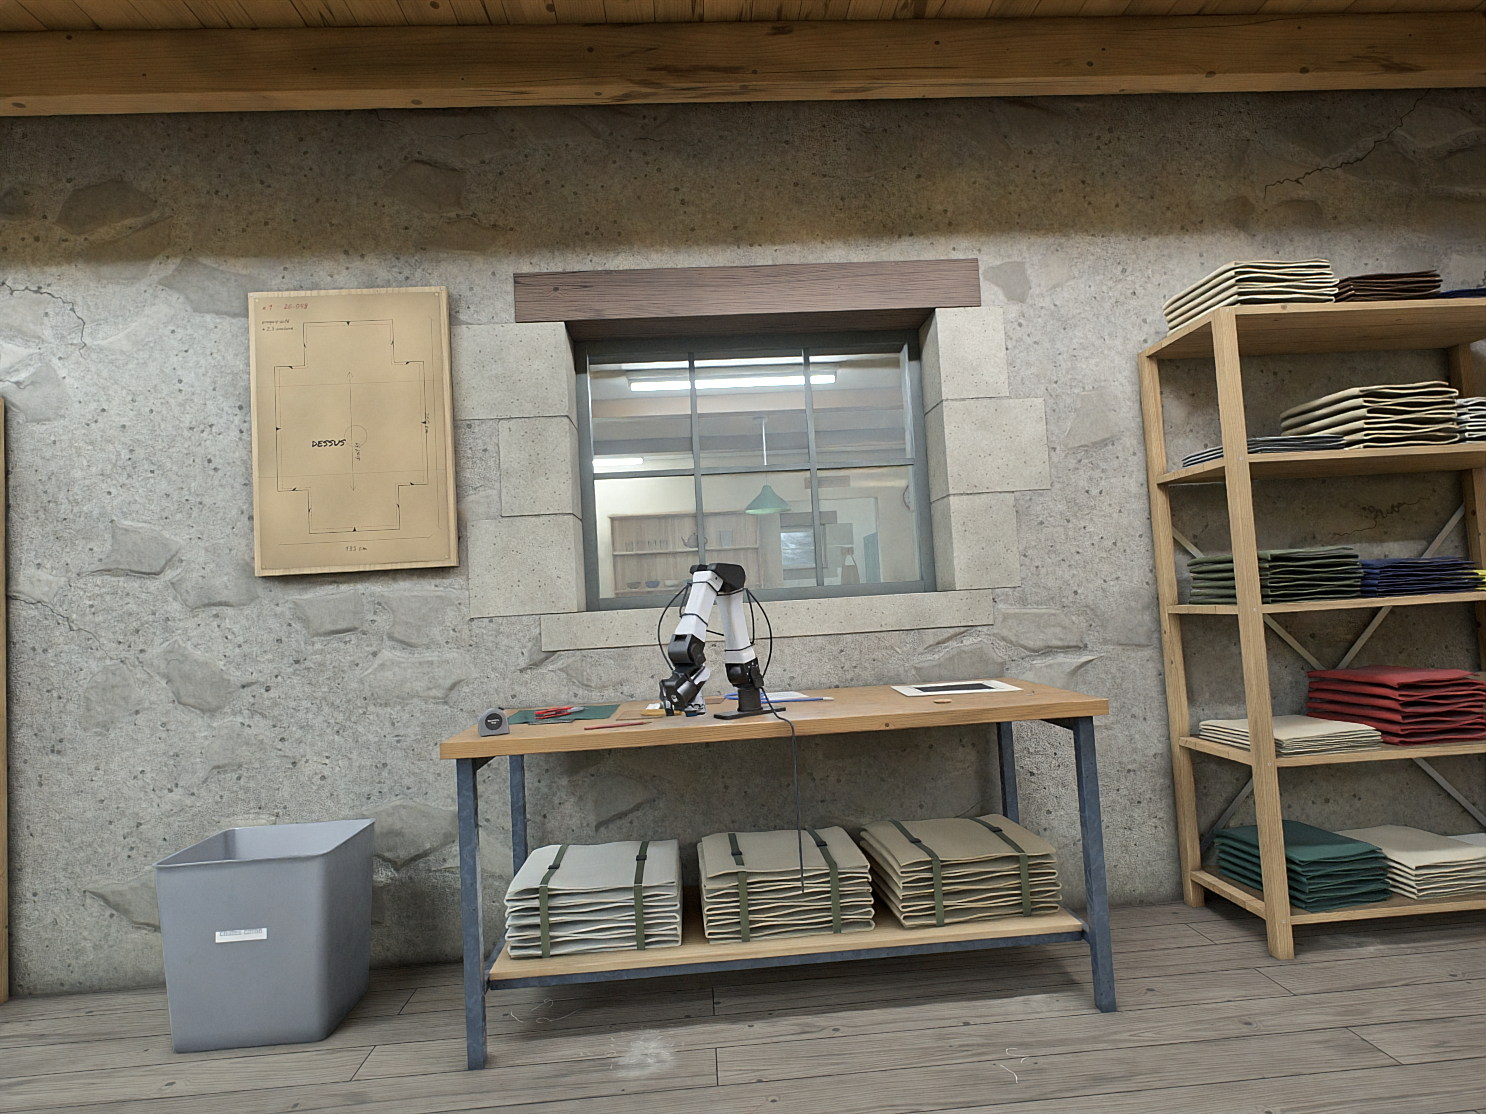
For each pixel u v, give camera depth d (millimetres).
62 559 2621
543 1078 1922
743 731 2031
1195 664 2818
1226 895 2524
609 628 2704
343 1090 1920
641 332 2915
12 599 2605
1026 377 2843
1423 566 2461
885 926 2205
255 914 2145
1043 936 2154
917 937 2125
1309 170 2950
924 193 2861
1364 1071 1769
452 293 2744
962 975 2317
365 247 2736
